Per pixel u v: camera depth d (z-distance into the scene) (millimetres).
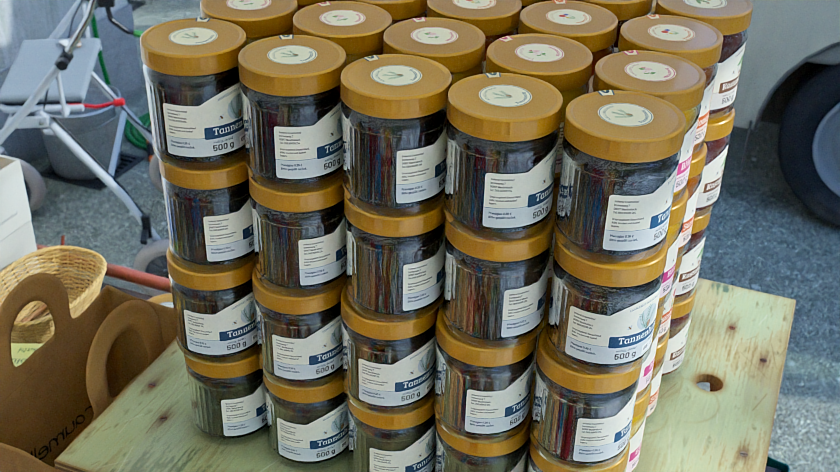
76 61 3008
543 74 792
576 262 761
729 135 4072
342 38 848
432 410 928
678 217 832
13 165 1649
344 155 812
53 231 3393
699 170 902
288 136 803
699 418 1059
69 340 1214
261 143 816
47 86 2741
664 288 867
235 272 913
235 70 838
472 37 851
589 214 739
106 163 3679
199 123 835
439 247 840
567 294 783
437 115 778
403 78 779
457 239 791
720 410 1070
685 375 1116
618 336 781
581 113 735
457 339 836
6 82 2878
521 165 744
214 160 858
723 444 1028
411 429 924
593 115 732
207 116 833
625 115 733
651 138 703
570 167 739
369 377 885
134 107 4174
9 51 3575
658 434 1038
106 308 1277
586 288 769
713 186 992
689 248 1021
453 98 750
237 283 919
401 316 862
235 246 900
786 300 1237
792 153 3410
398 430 921
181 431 1027
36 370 1172
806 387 2818
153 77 829
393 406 899
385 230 806
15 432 1161
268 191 833
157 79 827
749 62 3316
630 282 756
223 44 827
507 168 743
